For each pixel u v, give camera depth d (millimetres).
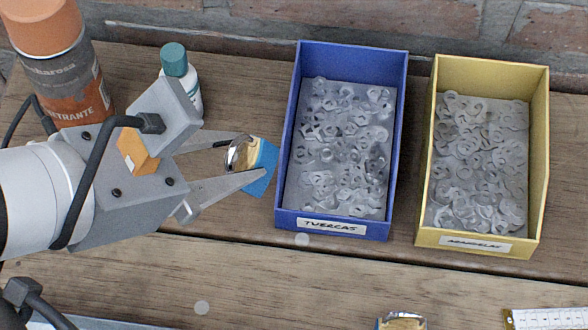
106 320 738
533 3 793
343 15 844
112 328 755
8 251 482
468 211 794
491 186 805
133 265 798
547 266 792
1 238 471
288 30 886
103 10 901
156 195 537
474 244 780
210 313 775
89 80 781
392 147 848
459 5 806
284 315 774
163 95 507
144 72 899
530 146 831
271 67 900
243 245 806
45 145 512
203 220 819
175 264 798
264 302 780
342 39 886
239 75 896
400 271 792
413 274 790
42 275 795
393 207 822
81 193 481
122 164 536
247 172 632
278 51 914
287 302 779
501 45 857
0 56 1010
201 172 843
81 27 737
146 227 572
